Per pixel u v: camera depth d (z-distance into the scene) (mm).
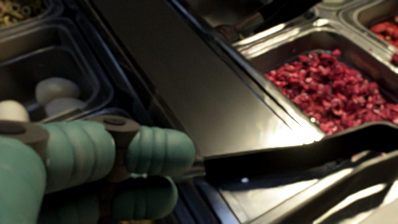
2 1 515
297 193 218
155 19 347
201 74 292
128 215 104
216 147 242
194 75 291
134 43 322
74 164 79
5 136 69
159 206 105
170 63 303
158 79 290
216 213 208
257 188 221
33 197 57
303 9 420
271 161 226
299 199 215
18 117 422
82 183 87
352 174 194
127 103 332
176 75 292
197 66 299
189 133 251
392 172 210
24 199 53
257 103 268
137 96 275
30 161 64
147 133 95
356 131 219
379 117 350
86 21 348
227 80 286
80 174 81
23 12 506
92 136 84
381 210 193
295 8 419
